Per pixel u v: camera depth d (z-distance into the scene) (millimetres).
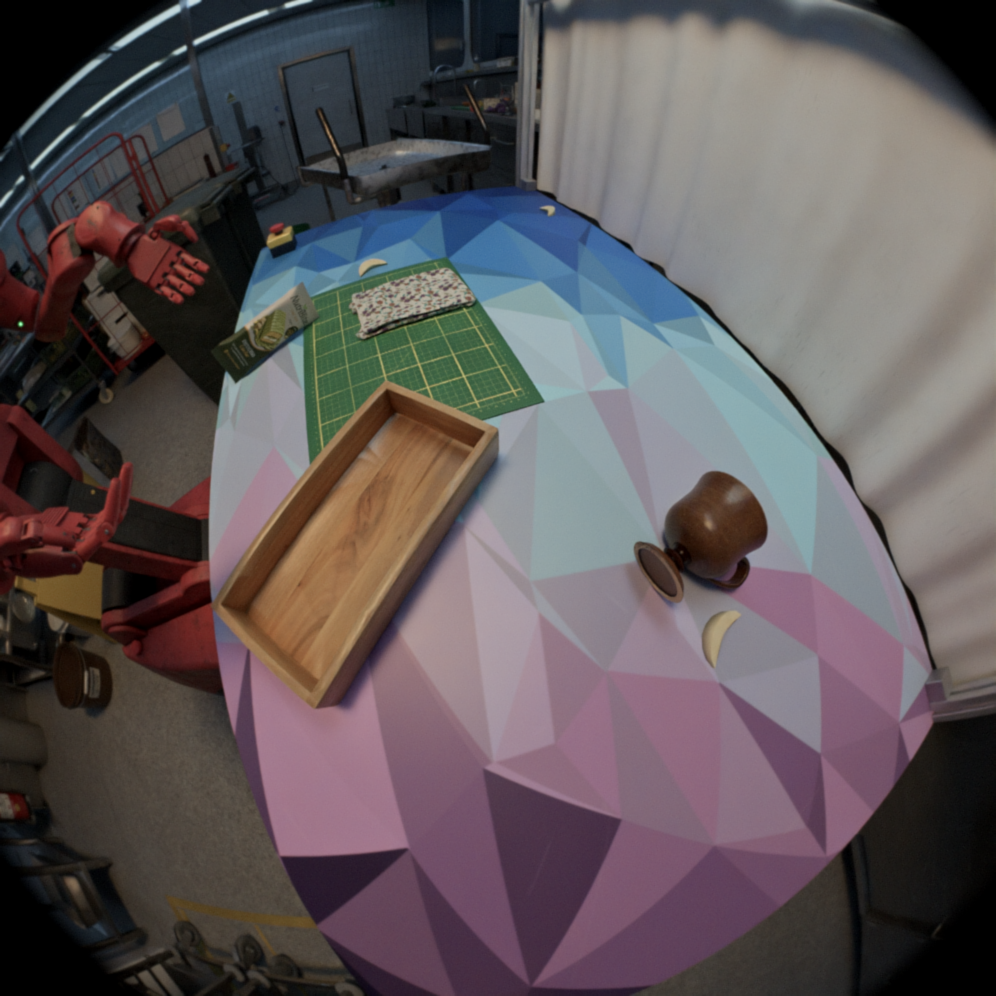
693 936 154
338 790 241
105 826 426
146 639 562
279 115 2455
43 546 111
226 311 988
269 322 451
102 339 1367
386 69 2464
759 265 417
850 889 399
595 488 384
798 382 455
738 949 401
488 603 328
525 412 430
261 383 463
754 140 282
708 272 530
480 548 352
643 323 526
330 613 308
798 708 269
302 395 447
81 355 1313
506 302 540
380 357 474
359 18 1491
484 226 703
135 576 600
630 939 164
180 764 695
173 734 741
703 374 476
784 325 426
